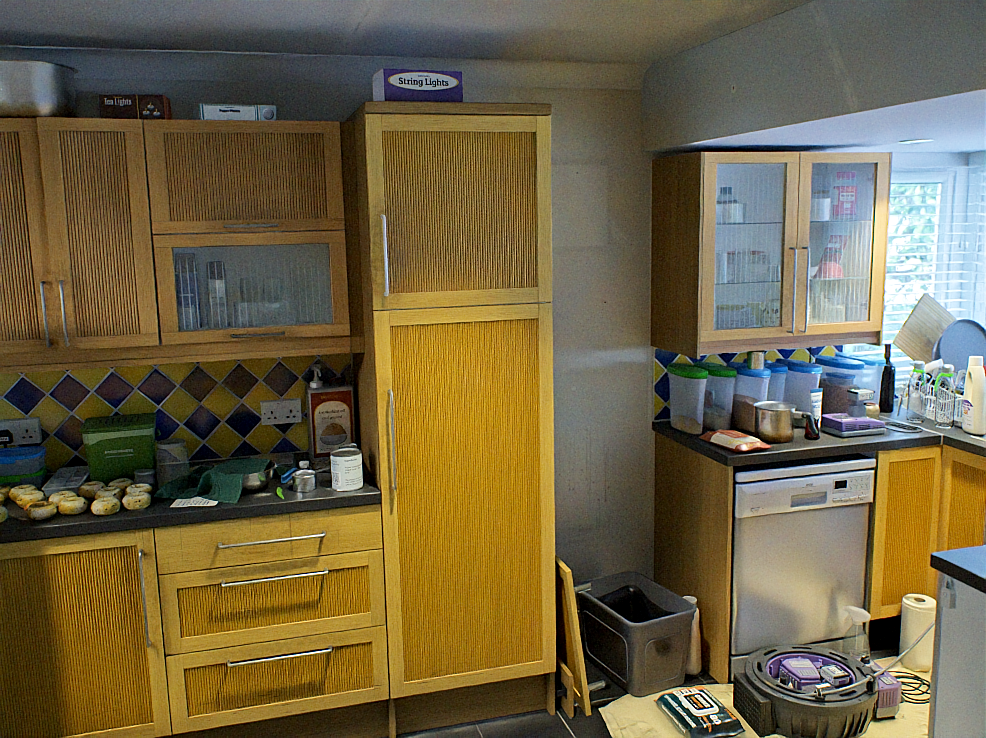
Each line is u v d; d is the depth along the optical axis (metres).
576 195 3.564
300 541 2.857
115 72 3.037
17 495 2.850
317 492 2.903
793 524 3.365
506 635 3.115
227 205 2.836
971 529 3.394
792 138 3.106
